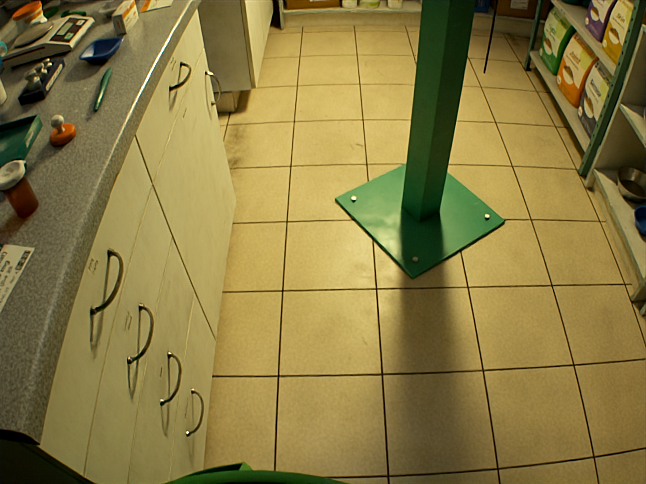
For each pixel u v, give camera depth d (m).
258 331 1.532
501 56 2.497
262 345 1.504
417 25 2.675
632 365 1.435
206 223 1.298
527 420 1.351
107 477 0.657
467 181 1.902
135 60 0.819
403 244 1.705
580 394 1.391
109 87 0.769
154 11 0.958
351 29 2.654
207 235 1.308
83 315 0.625
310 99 2.227
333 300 1.594
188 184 1.129
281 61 2.444
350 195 1.841
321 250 1.710
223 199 1.498
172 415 0.980
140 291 0.838
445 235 1.727
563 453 1.289
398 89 2.272
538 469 1.267
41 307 0.510
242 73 2.024
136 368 0.807
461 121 2.131
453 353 1.481
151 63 0.807
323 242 1.730
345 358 1.477
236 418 1.372
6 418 0.432
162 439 0.910
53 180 0.633
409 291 1.610
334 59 2.444
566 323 1.531
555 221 1.784
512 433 1.331
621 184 1.675
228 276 1.653
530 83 2.341
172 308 1.013
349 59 2.442
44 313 0.505
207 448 1.320
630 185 1.748
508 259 1.681
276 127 2.107
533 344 1.491
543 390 1.402
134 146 0.797
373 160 1.971
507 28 2.655
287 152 2.007
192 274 1.165
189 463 1.070
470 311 1.564
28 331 0.492
